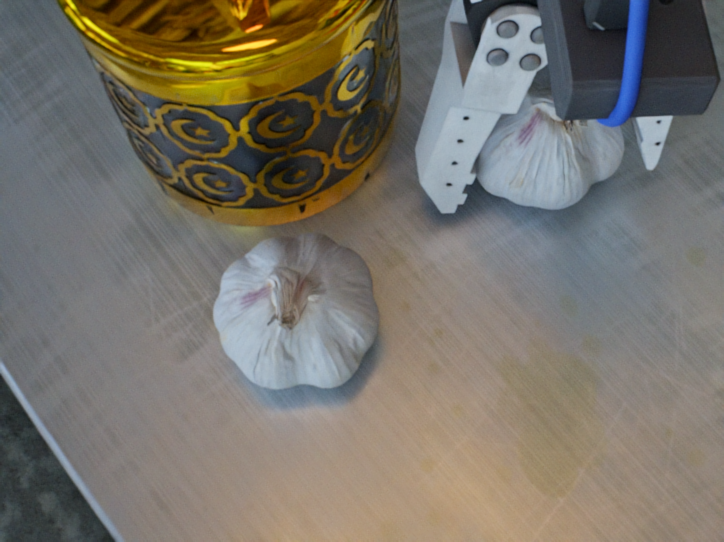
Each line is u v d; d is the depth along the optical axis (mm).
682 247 418
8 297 394
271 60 318
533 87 393
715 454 388
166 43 314
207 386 386
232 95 330
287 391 388
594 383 396
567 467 383
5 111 424
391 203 418
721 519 379
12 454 1247
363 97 373
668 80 272
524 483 380
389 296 404
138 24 316
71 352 388
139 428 379
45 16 442
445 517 374
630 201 424
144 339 391
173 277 401
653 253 417
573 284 410
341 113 368
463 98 358
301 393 388
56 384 382
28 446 1252
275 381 363
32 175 414
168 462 375
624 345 402
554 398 393
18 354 386
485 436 386
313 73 337
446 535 371
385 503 374
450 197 402
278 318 346
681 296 410
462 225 416
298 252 368
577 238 417
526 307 405
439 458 382
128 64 317
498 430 387
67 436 375
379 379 391
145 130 362
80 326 392
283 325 346
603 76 270
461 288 407
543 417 390
